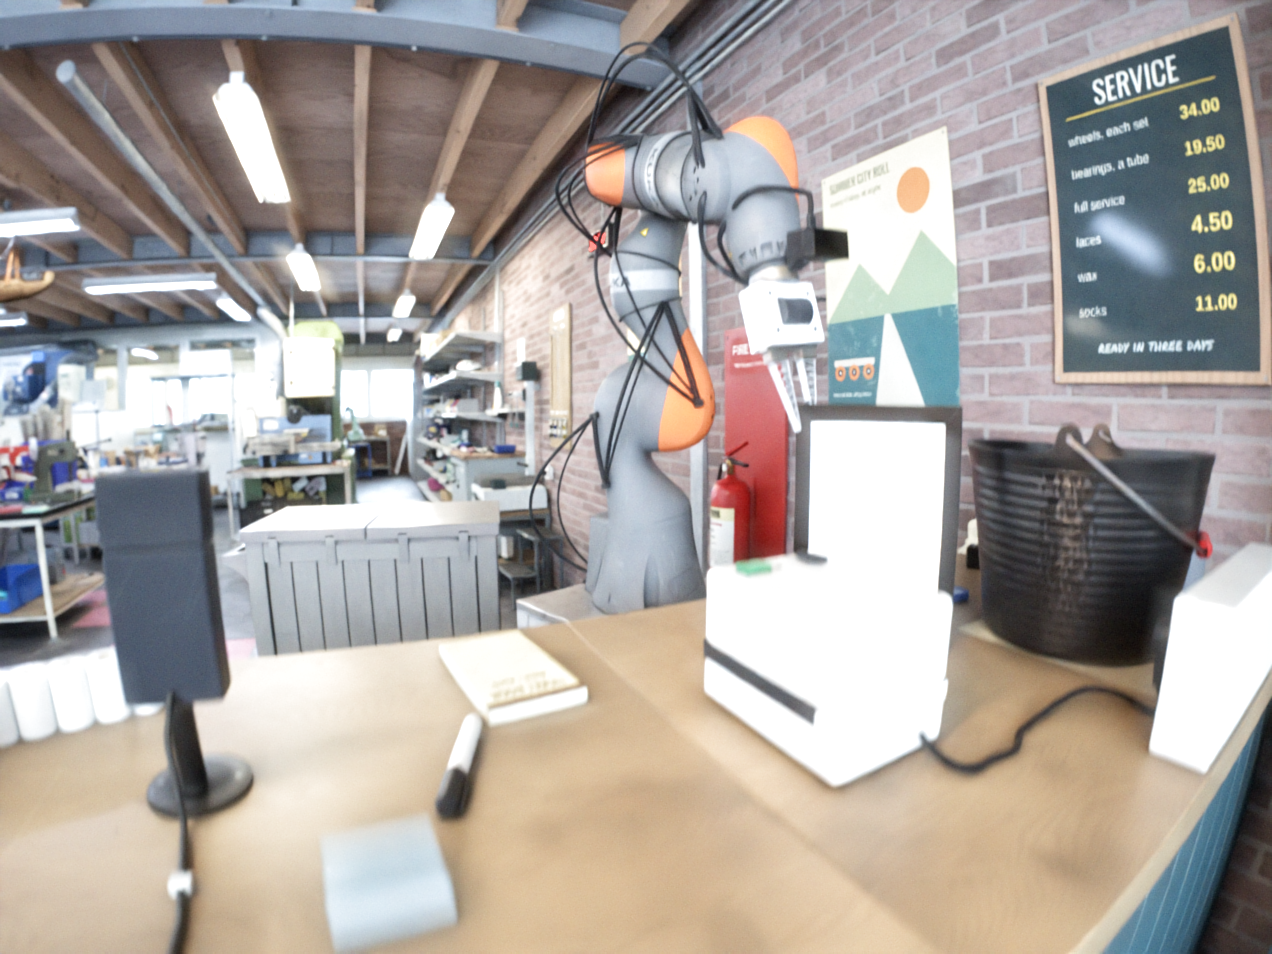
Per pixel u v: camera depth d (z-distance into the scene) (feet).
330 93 9.481
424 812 1.323
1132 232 3.123
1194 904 2.044
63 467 11.393
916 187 4.813
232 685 1.884
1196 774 1.187
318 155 12.025
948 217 4.547
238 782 1.306
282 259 17.475
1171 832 1.019
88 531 15.308
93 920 0.792
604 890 1.099
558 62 8.105
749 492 7.115
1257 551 1.657
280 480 19.109
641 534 3.763
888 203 5.130
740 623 1.763
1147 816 1.090
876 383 5.479
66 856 0.925
